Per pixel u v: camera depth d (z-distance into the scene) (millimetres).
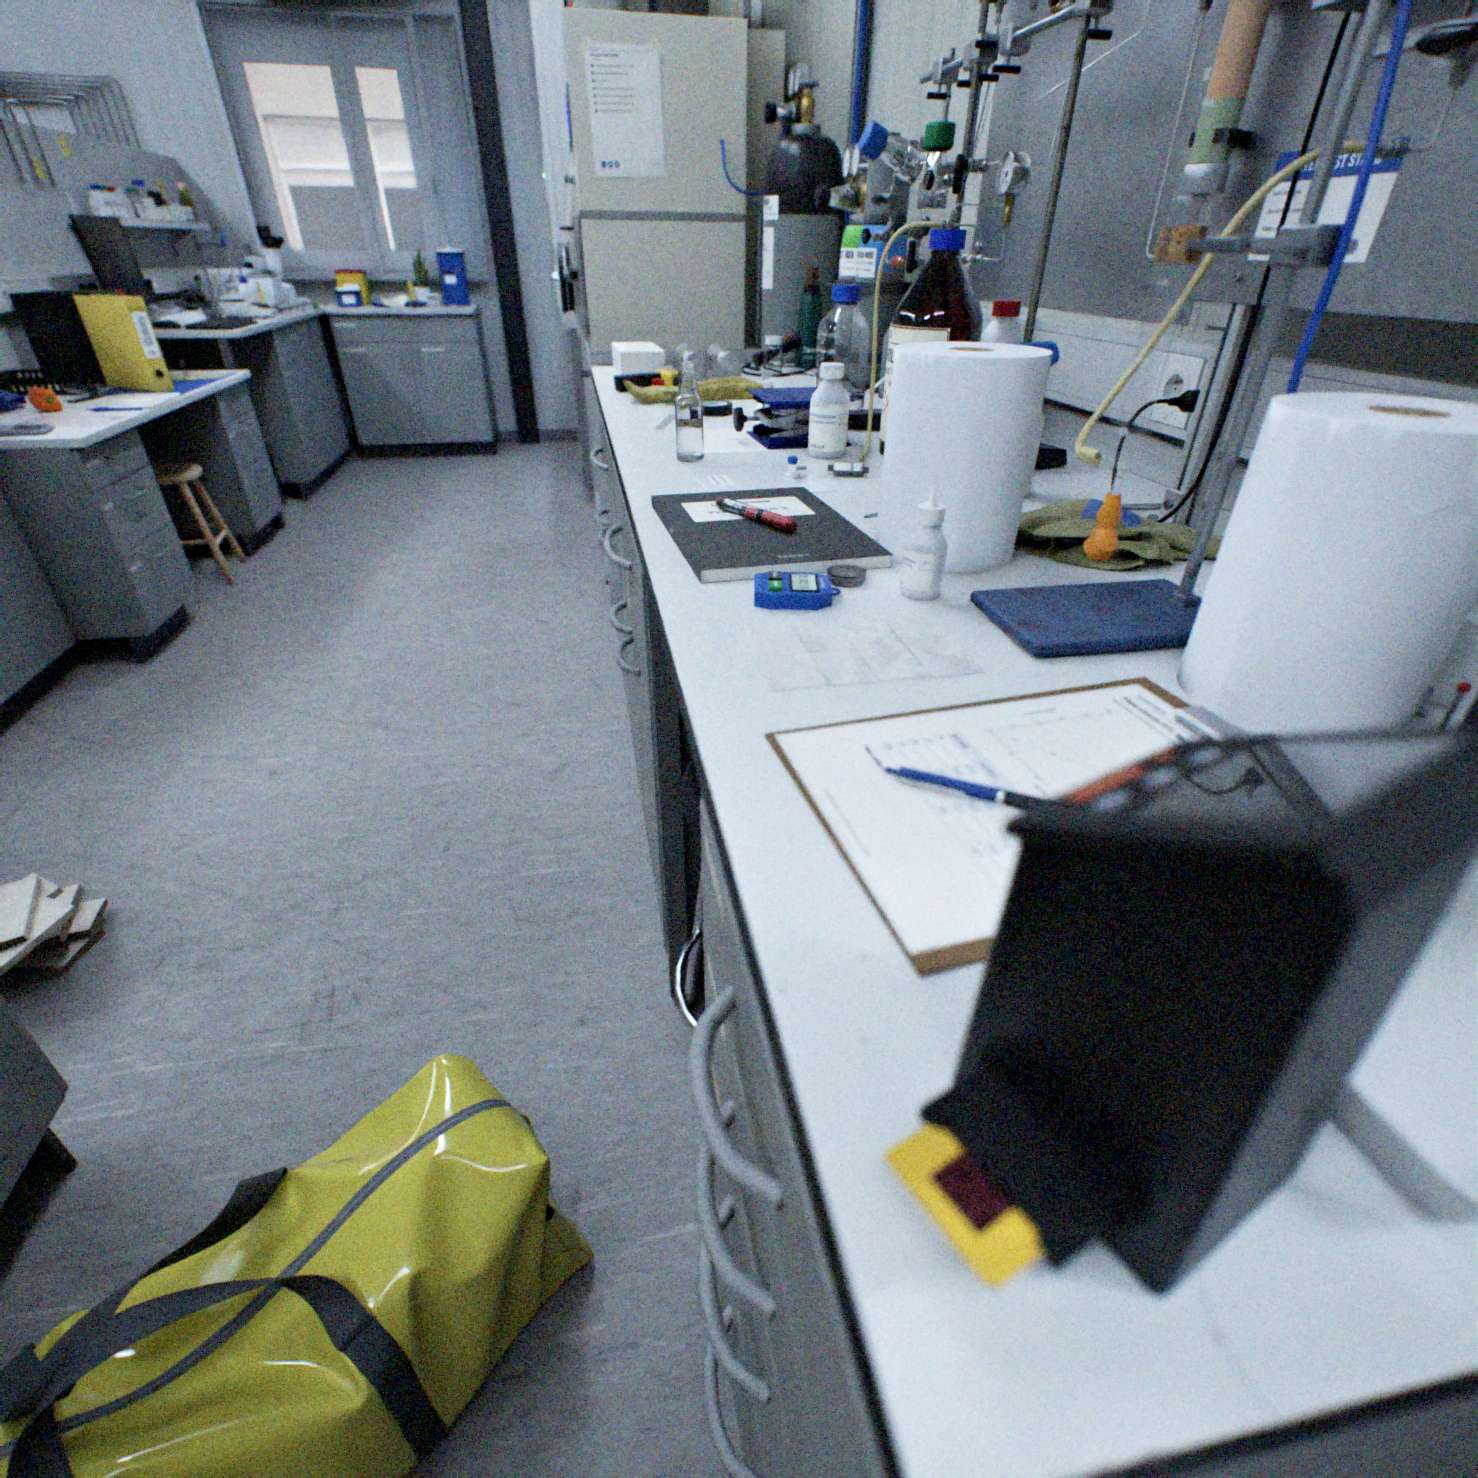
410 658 2833
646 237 2457
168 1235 1179
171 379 3349
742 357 2693
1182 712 562
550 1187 1203
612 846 1956
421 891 1812
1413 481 458
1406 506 465
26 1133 1169
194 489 3549
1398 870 182
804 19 2568
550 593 3380
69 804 2077
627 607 1663
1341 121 539
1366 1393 237
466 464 5358
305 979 1592
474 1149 947
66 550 2544
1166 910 212
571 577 3546
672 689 1192
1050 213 1068
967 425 760
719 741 547
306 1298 838
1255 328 875
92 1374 802
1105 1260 268
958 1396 235
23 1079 1173
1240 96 797
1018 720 568
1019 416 764
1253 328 833
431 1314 888
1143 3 1135
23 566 2461
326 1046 1459
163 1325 741
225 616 3134
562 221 3808
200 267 4871
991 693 611
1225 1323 252
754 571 813
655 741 1238
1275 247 559
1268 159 807
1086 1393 236
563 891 1818
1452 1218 274
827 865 438
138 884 1822
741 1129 599
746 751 536
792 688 613
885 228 1736
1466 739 208
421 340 5107
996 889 417
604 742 2367
